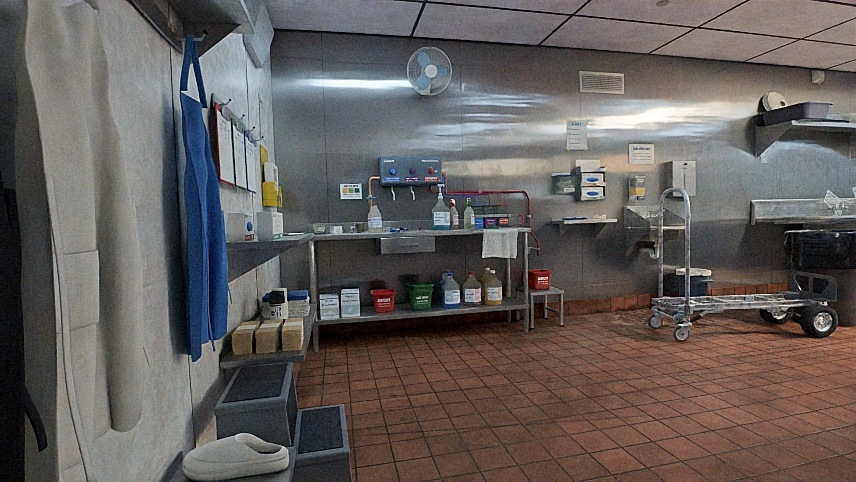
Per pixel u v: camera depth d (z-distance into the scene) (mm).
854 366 2555
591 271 4208
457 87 3817
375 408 2232
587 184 4069
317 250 3617
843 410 2003
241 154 2086
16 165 564
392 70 3682
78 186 704
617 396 2281
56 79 660
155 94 1174
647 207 4261
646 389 2357
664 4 3190
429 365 2870
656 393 2299
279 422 1343
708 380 2446
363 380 2632
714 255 4532
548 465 1667
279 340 1892
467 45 3819
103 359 804
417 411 2183
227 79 2004
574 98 4077
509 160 3960
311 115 3553
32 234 559
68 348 576
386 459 1747
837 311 3429
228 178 1808
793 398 2161
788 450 1692
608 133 4175
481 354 3069
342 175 3633
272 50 3459
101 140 779
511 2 3138
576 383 2480
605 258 4236
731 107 4491
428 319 3858
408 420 2086
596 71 4115
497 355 3035
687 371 2599
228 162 1820
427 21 3412
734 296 3500
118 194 798
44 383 567
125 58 1004
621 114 4198
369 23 3413
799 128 4602
